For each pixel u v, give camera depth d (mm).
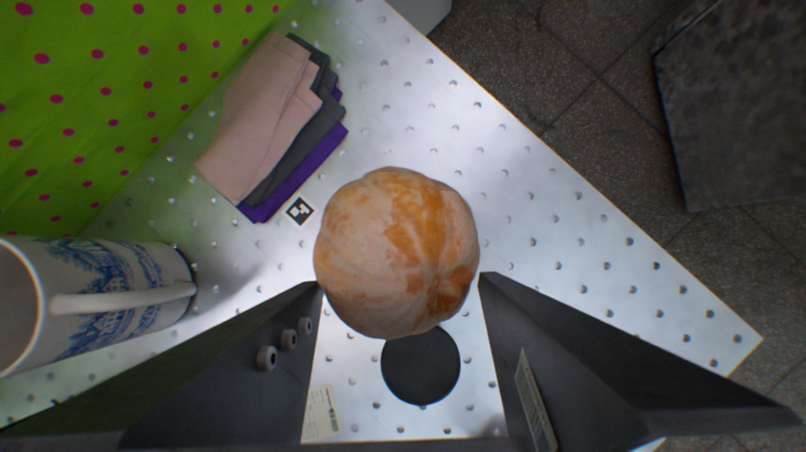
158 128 523
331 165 535
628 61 1214
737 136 930
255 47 548
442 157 525
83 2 346
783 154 827
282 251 535
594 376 52
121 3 371
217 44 496
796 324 1154
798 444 1142
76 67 382
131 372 62
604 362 55
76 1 341
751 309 1164
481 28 1249
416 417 515
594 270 507
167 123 529
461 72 527
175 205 548
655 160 1198
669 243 1187
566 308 84
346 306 114
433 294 115
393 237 105
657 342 498
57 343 345
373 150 532
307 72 526
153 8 398
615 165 1206
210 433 62
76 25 355
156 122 513
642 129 1204
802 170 794
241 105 530
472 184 521
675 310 498
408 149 529
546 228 513
